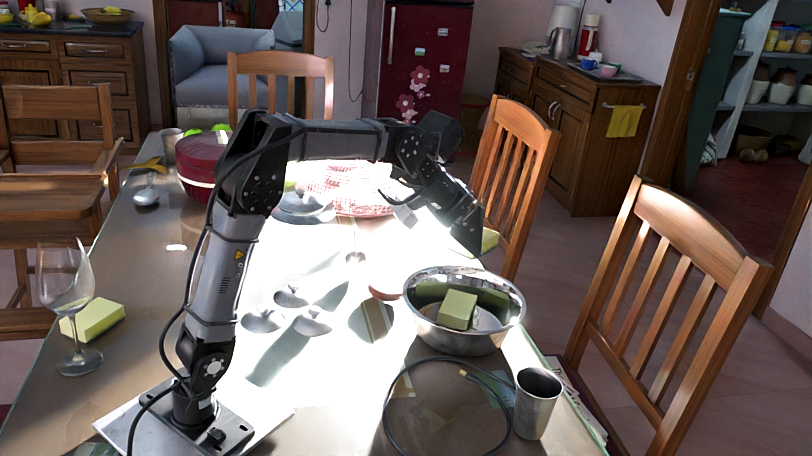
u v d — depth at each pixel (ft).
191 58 13.360
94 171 5.798
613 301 4.750
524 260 9.957
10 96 5.993
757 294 3.473
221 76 13.421
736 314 3.517
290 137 2.461
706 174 14.860
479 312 3.966
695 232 3.928
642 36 11.466
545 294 9.025
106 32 11.512
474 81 15.251
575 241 10.774
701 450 6.385
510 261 6.078
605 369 7.503
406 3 11.919
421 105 12.909
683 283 4.041
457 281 4.032
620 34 12.155
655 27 11.090
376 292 4.040
